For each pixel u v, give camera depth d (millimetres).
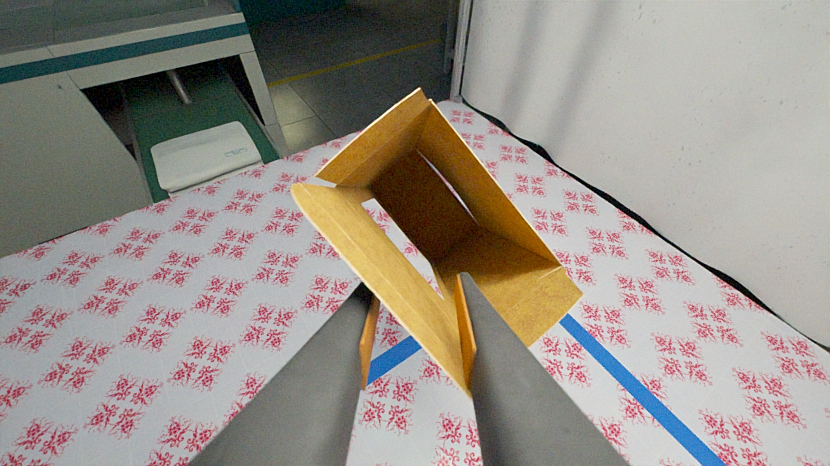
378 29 3526
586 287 618
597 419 478
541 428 66
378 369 517
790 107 471
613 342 552
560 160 835
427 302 148
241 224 702
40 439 451
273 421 65
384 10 3905
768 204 537
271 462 58
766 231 560
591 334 560
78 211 1283
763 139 509
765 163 518
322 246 668
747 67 499
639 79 618
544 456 60
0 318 559
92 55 1030
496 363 83
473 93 995
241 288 604
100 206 1316
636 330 566
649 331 565
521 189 786
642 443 460
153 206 730
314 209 93
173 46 1127
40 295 588
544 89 803
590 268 646
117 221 701
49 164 1142
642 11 566
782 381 516
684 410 488
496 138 917
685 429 472
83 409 475
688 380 515
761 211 549
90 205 1294
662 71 587
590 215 736
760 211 549
